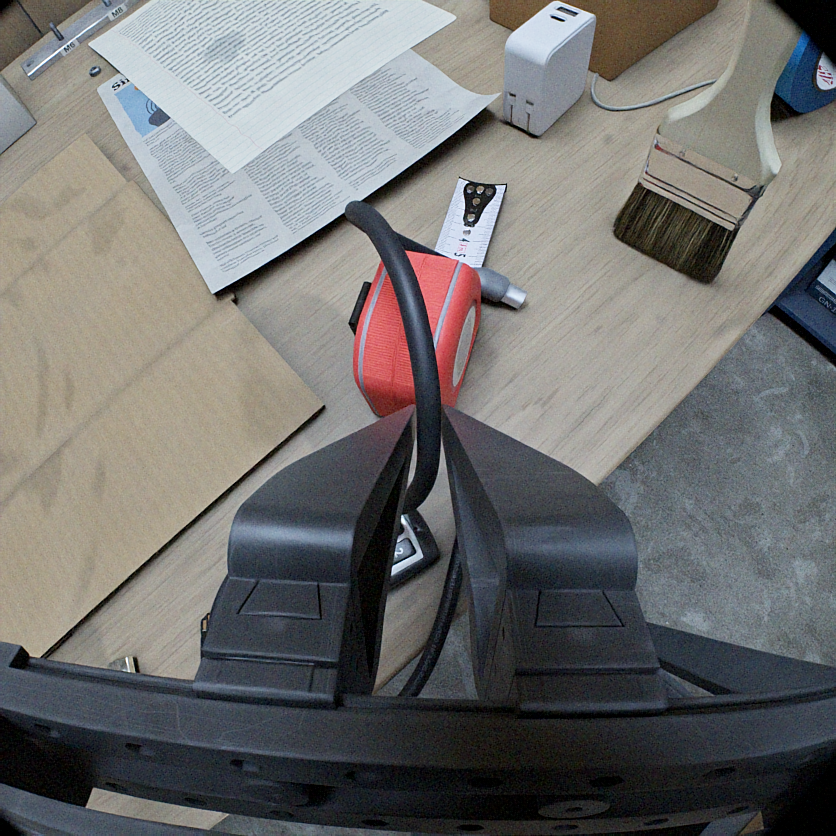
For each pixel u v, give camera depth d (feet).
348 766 0.179
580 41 0.807
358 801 0.227
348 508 0.251
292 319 0.897
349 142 1.010
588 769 0.169
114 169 1.086
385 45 1.100
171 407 0.852
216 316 0.898
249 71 1.146
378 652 0.348
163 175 1.078
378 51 1.096
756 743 0.168
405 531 0.709
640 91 0.945
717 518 3.375
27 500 0.842
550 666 0.199
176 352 0.887
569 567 0.226
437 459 0.465
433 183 0.945
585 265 0.837
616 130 0.921
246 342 0.868
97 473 0.835
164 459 0.822
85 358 0.919
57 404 0.897
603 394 0.762
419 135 0.975
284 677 0.202
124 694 0.197
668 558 3.351
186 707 0.194
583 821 0.216
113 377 0.893
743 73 0.475
